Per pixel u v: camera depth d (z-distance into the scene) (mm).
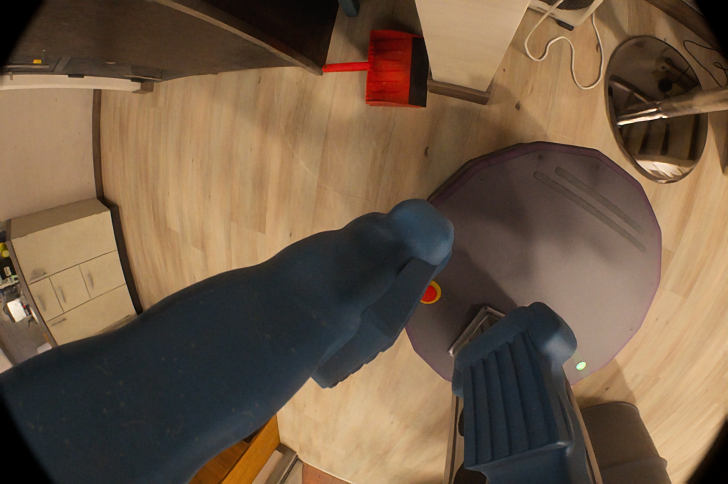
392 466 1095
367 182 653
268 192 771
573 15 305
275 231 807
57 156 932
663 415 469
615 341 305
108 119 1119
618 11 276
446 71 387
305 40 471
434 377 777
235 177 803
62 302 905
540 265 329
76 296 1019
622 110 362
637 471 282
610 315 300
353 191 673
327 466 1380
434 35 263
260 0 307
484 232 346
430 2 188
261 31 348
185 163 885
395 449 1013
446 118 538
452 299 394
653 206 394
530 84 443
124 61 379
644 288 265
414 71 520
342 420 1053
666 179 353
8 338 588
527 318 54
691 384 395
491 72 327
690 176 318
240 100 705
